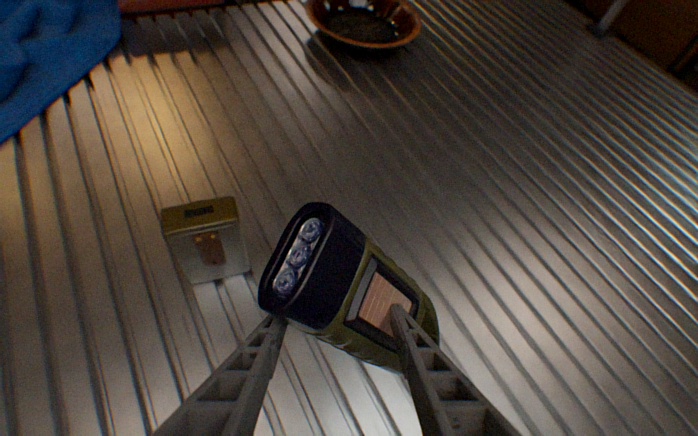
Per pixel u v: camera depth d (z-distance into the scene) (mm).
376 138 615
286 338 411
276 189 523
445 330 444
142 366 374
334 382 404
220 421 98
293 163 555
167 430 89
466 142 641
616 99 794
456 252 510
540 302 486
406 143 617
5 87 519
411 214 536
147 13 842
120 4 817
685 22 904
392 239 506
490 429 98
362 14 809
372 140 608
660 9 932
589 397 426
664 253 575
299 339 412
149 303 409
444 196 565
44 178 477
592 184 637
